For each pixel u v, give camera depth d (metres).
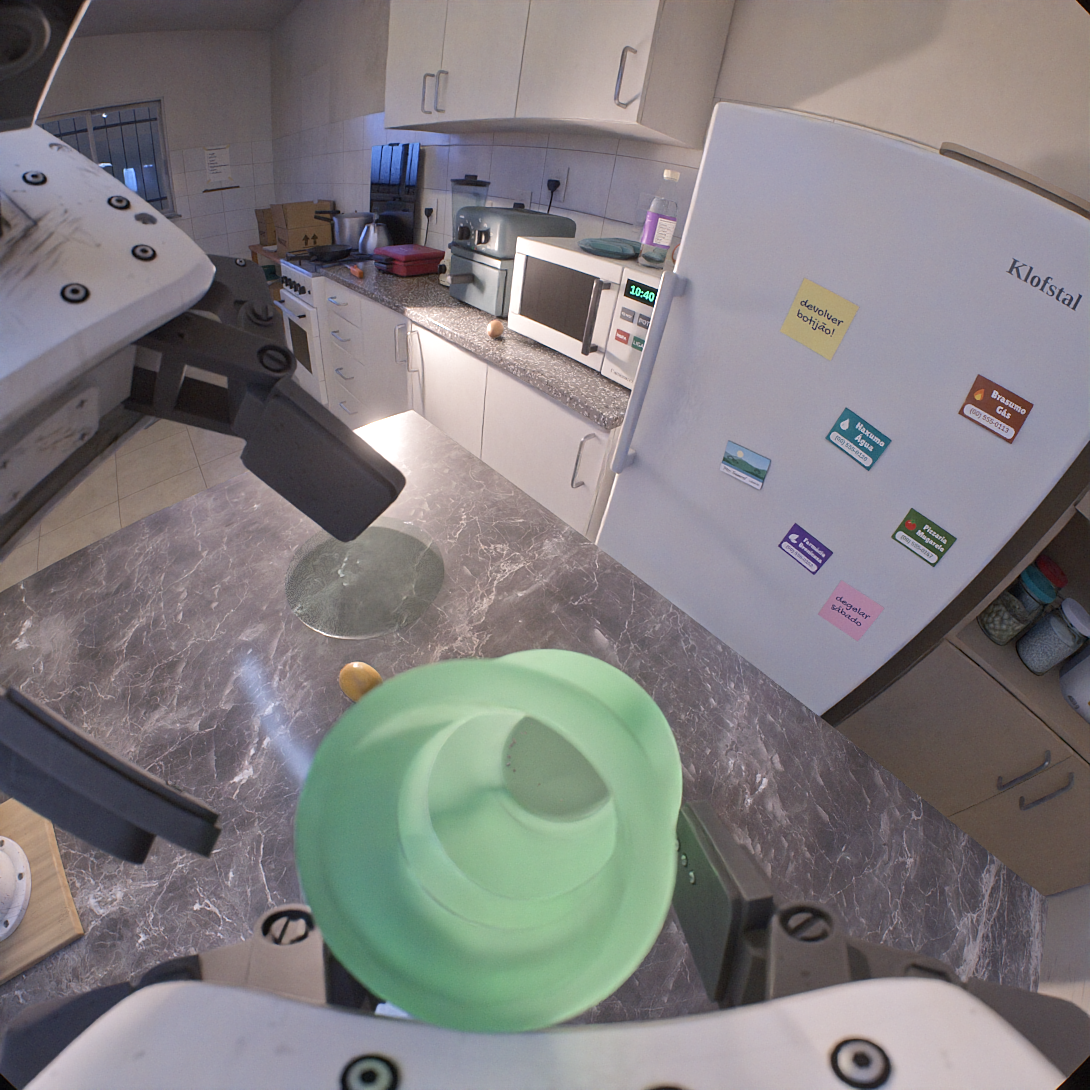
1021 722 0.546
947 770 0.693
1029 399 0.302
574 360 1.058
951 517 0.413
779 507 0.595
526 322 1.085
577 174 1.181
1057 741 0.490
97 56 1.402
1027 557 0.498
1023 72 0.335
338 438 0.097
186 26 1.613
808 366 0.483
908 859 0.414
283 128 2.496
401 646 0.591
